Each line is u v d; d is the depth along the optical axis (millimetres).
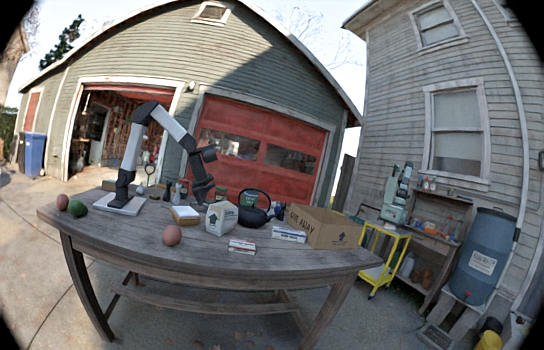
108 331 387
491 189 779
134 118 501
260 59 2634
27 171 918
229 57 2479
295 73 2857
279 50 2693
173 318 789
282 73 2798
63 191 1497
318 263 559
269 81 2762
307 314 1138
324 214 1077
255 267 464
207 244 523
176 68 2251
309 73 2941
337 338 869
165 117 563
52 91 1191
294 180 3338
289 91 2889
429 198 1636
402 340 720
